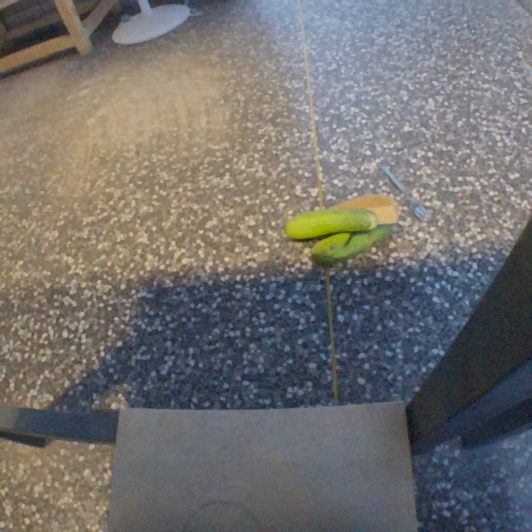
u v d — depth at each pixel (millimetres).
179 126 942
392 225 665
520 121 803
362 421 336
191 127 931
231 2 1377
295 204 747
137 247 745
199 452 339
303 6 1263
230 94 988
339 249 628
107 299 688
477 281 607
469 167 743
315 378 562
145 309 665
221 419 354
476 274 614
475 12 1132
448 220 680
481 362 167
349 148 813
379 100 894
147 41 1283
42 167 953
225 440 343
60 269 744
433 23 1100
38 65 1386
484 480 445
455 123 820
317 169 791
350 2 1243
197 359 603
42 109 1143
